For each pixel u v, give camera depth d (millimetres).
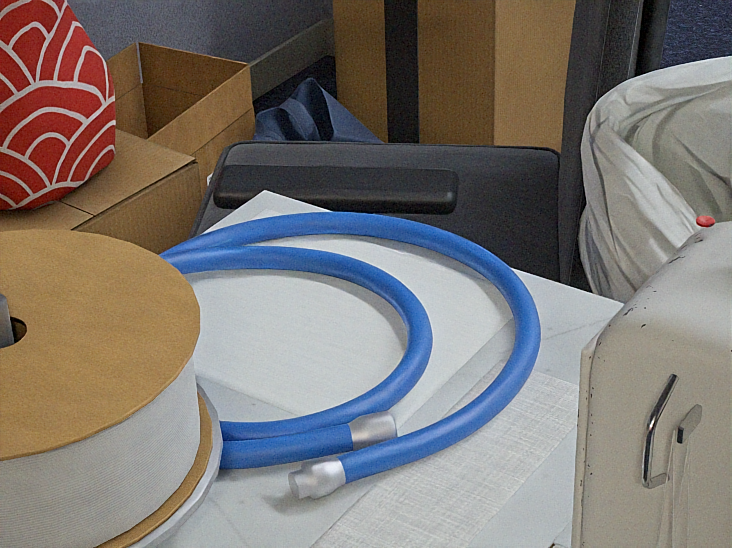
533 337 1047
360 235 1193
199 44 2978
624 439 637
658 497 641
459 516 922
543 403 1011
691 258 647
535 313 1073
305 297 1127
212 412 922
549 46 2742
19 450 765
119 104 2603
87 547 817
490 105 2611
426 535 909
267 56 3153
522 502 932
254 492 948
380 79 2705
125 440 804
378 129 2760
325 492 932
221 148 2495
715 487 621
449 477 952
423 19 2600
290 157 1971
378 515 925
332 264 1138
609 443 643
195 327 851
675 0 3526
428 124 2697
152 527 834
